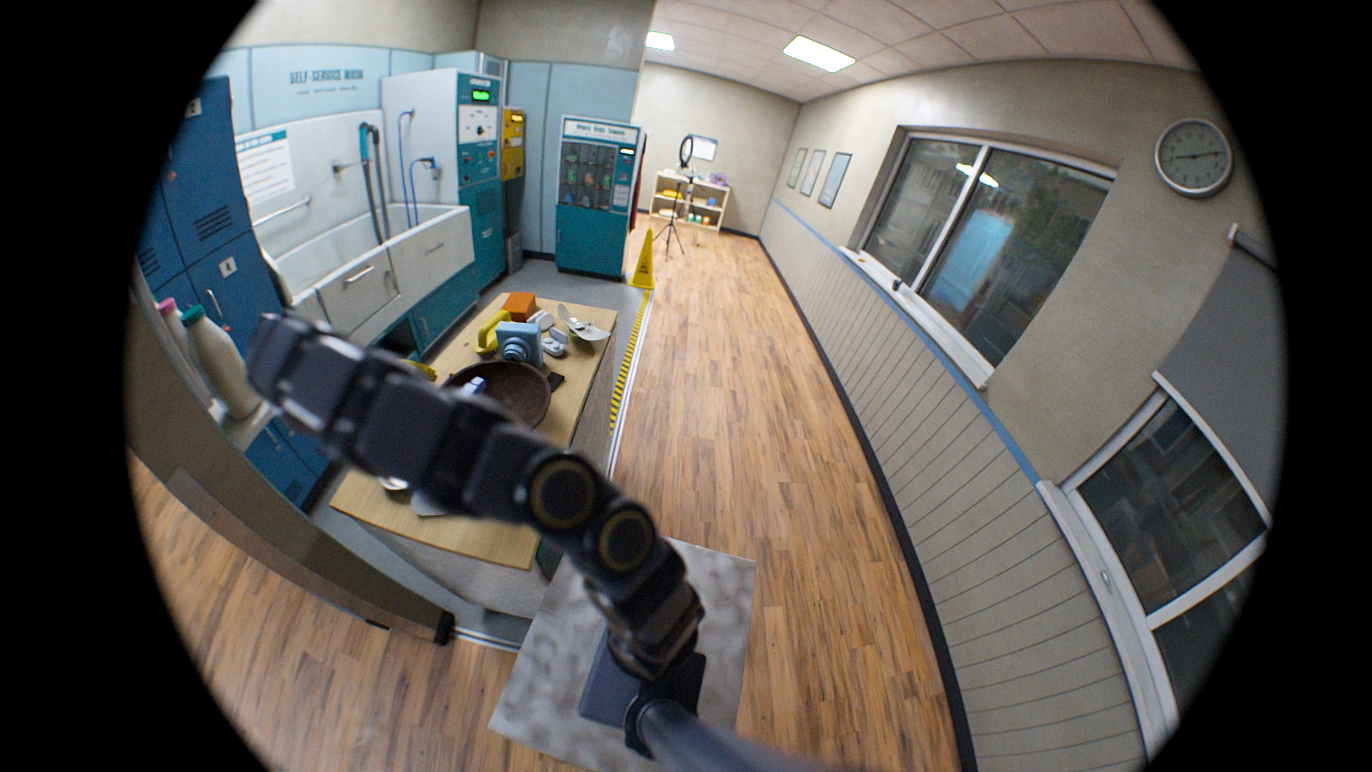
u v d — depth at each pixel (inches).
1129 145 19.01
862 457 83.12
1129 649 12.89
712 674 17.42
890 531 65.96
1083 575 24.64
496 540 17.58
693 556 23.94
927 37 47.04
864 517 67.76
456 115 54.95
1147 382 21.36
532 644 16.07
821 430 87.65
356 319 42.18
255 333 4.47
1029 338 41.86
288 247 36.07
